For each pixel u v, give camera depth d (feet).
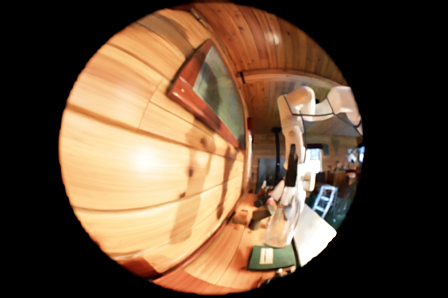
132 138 0.293
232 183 1.808
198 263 0.360
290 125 0.601
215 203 1.058
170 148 0.499
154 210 0.347
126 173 0.258
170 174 0.490
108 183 0.168
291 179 0.454
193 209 0.655
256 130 10.301
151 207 0.346
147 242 0.205
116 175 0.212
